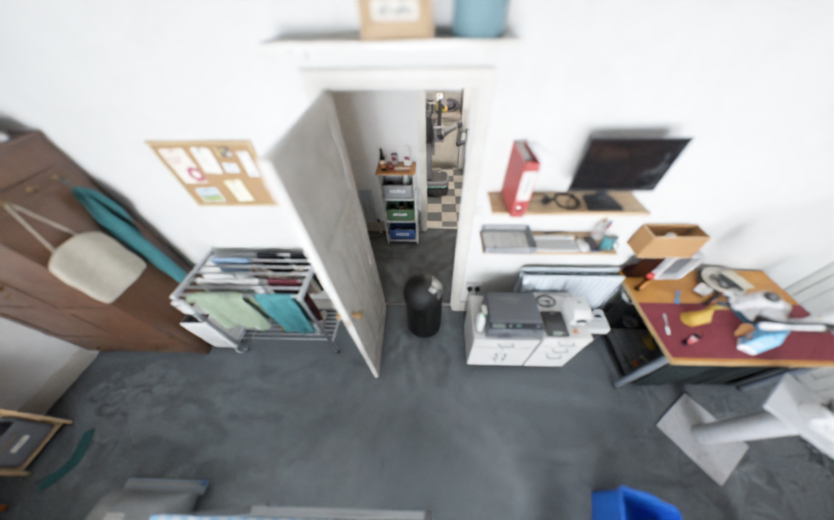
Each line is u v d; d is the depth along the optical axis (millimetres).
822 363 1570
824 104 1199
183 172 1552
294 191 873
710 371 1897
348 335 2543
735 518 1649
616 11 983
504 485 1773
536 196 1556
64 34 1080
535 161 1238
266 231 1927
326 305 2543
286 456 1900
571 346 1916
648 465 1834
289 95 1231
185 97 1250
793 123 1265
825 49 1050
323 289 2287
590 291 2145
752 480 1771
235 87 1212
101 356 2436
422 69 1126
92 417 2091
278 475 1827
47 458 1913
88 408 2137
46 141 1407
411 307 2131
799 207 1636
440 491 1757
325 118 1151
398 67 1131
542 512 1681
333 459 1884
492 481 1788
